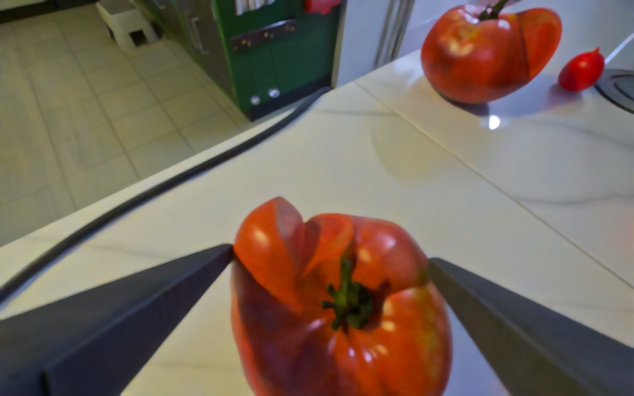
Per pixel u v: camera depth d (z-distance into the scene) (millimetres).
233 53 1222
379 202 225
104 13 1828
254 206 219
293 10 1258
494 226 215
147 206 216
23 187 1299
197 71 1854
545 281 192
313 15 1344
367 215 218
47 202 1258
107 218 203
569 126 284
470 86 252
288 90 1593
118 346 57
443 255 201
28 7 2141
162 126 1553
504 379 64
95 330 54
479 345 75
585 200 232
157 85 1757
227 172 237
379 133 270
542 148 265
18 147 1435
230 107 1661
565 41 383
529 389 56
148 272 83
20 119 1550
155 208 215
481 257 201
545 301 185
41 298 176
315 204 222
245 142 247
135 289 71
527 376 57
